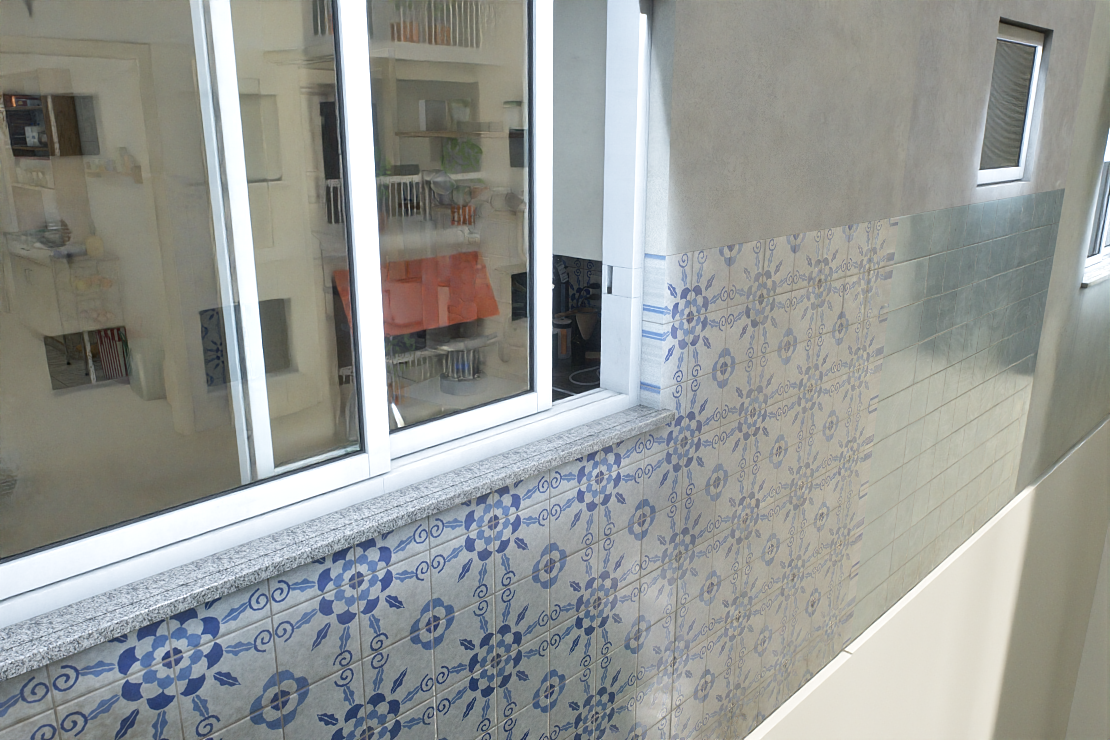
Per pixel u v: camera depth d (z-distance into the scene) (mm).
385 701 1497
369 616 1432
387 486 1476
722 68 1828
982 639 4330
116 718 1153
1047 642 5516
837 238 2355
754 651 2497
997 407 3726
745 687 2502
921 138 2616
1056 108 3488
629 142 1775
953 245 2980
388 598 1454
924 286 2867
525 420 1752
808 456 2496
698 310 1944
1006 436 3914
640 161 1783
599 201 1969
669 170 1768
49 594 1113
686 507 2075
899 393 2897
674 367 1922
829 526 2702
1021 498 4340
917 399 3027
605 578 1893
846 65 2202
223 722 1272
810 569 2664
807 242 2240
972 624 4138
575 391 2894
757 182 2013
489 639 1659
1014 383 3837
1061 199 3791
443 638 1568
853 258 2449
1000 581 4356
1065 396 4558
